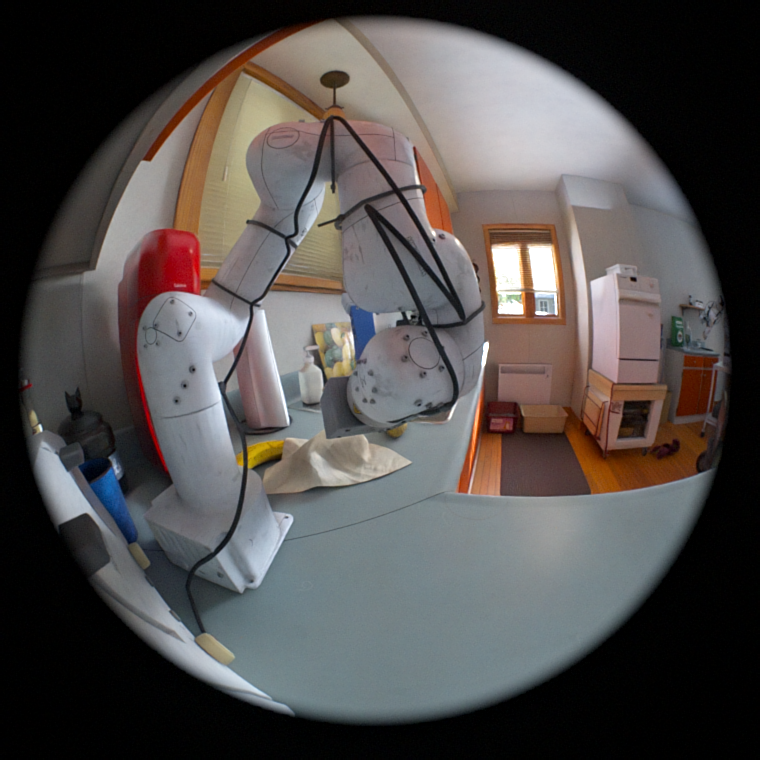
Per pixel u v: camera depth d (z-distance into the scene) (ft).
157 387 0.548
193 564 0.530
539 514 0.804
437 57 1.793
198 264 1.138
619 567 0.367
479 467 5.827
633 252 4.591
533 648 0.259
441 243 0.666
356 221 0.628
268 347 1.916
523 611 0.404
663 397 3.501
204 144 1.361
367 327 1.094
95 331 0.983
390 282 0.641
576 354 7.276
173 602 0.386
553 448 5.880
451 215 8.365
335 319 3.753
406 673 0.287
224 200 1.918
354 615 0.500
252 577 0.594
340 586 0.616
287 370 2.893
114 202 0.461
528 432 7.075
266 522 0.757
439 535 0.826
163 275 0.922
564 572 0.482
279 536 0.824
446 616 0.466
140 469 1.172
